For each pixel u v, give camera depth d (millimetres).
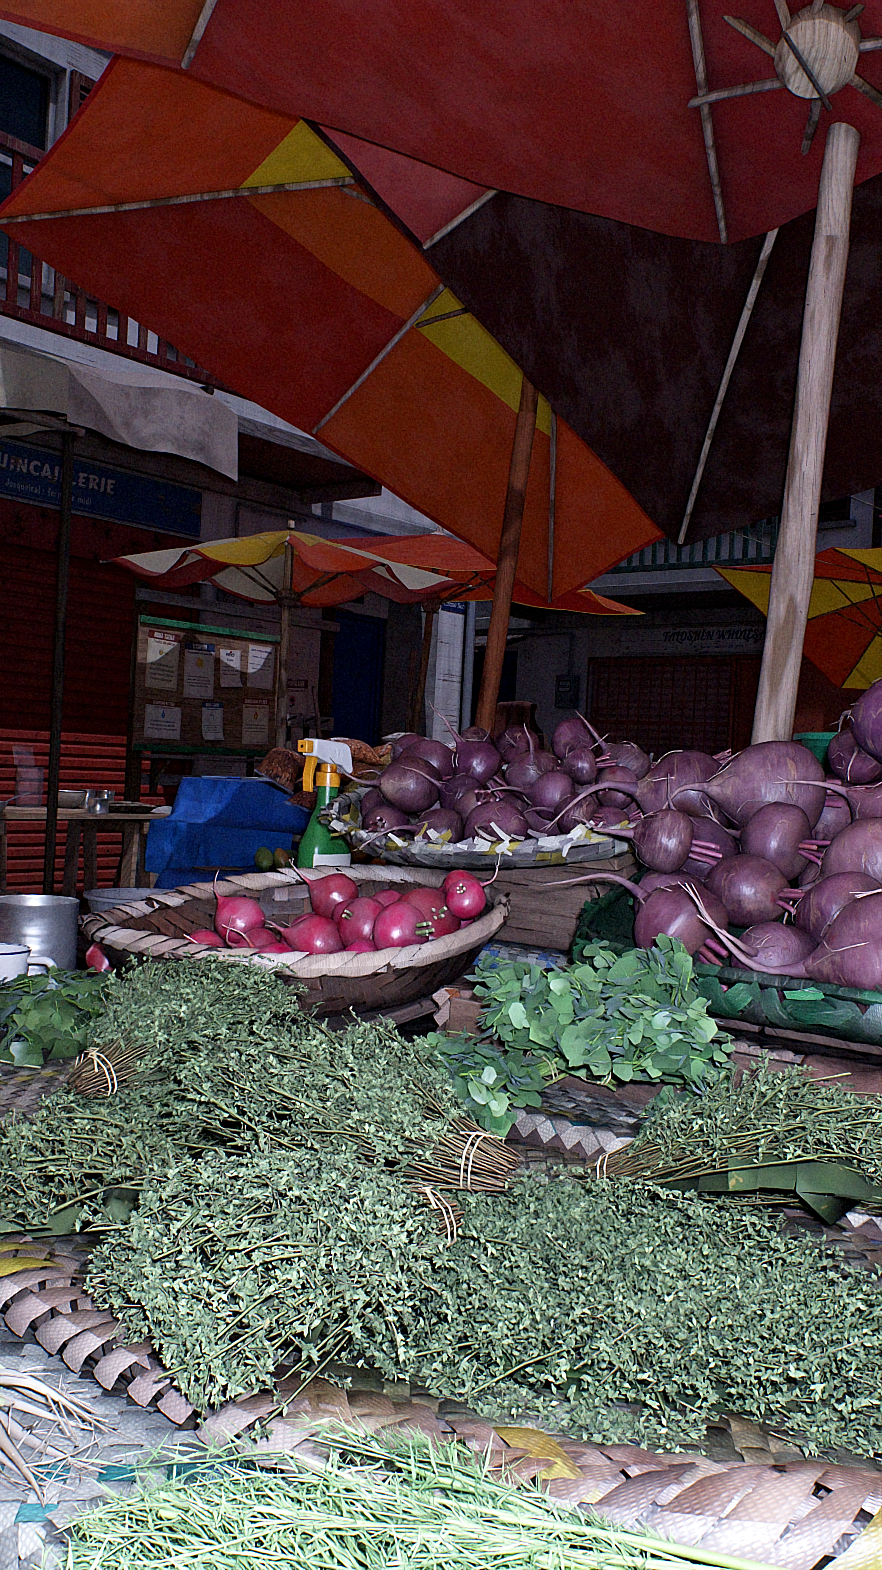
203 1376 482
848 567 8877
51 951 1440
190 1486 386
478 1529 374
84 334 6426
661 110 2112
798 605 2045
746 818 1154
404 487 3753
